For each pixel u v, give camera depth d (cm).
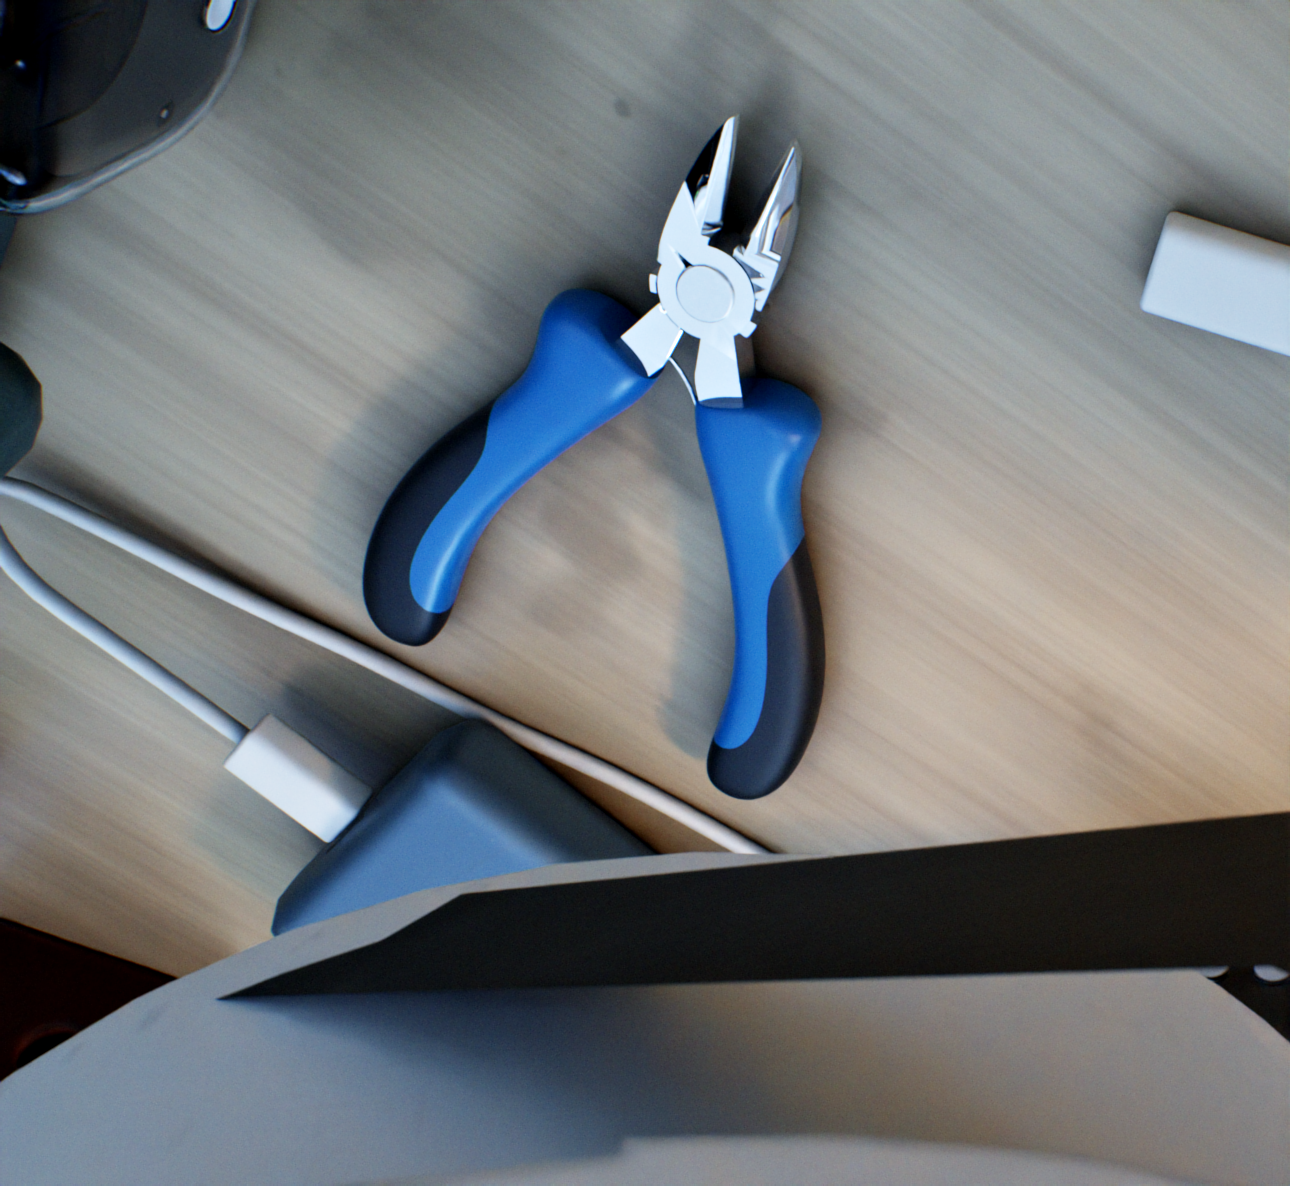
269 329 27.4
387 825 30.1
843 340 25.4
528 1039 5.8
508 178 25.0
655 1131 5.2
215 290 27.2
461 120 24.6
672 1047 5.7
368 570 28.4
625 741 30.9
